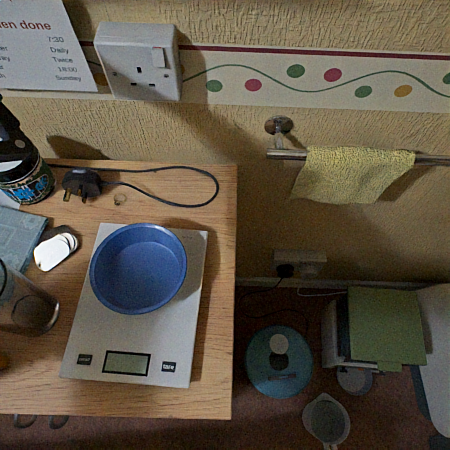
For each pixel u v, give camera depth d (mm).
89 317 473
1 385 454
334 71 458
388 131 559
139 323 471
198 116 540
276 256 1002
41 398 448
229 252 541
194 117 543
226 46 430
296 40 421
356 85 478
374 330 943
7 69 446
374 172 548
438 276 1196
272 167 655
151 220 562
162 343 461
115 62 413
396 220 834
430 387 1024
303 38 418
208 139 589
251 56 442
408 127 549
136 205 573
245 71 462
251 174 678
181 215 567
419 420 1129
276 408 1135
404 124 543
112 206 572
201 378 462
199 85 485
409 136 568
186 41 426
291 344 1113
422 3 377
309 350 1100
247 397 1148
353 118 535
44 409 443
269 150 520
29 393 450
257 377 1068
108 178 595
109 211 568
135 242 516
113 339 461
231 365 470
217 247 544
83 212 566
